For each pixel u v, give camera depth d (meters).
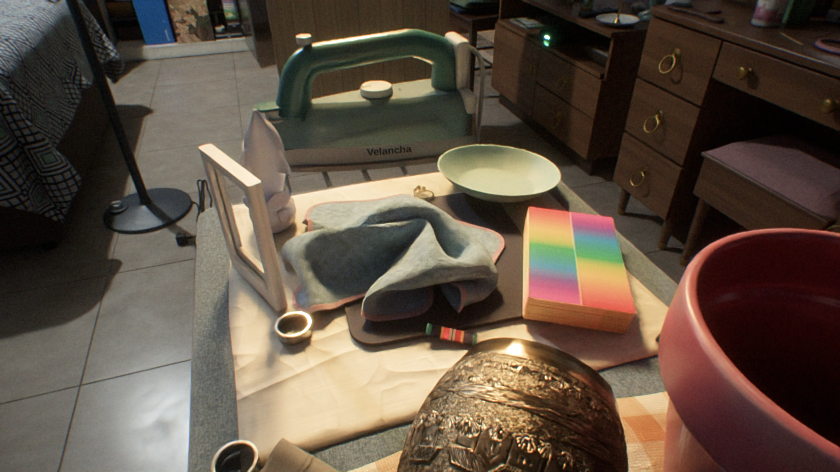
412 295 0.381
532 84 2.534
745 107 1.578
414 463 0.204
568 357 0.222
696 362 0.181
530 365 0.214
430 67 2.286
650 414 0.303
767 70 1.304
